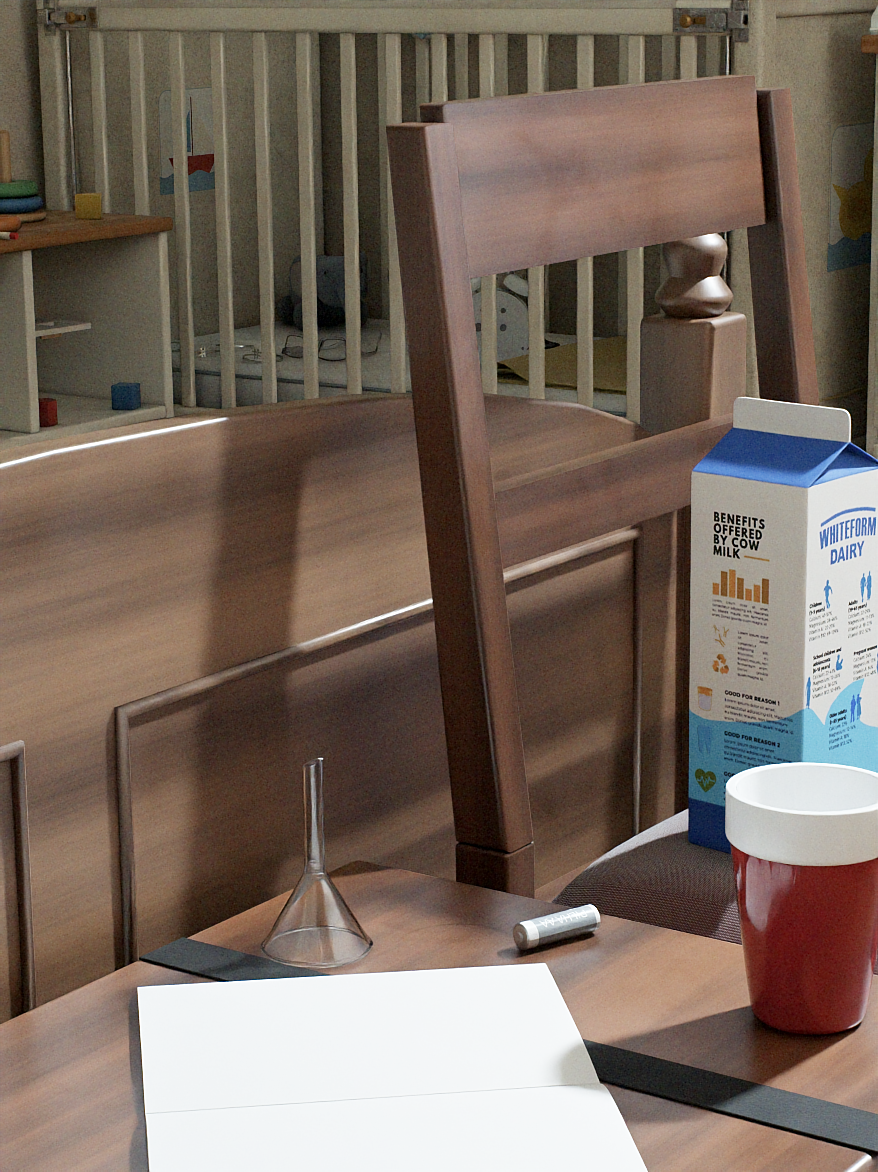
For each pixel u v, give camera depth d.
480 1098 1.227
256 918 1.481
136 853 1.475
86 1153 1.194
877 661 1.582
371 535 1.619
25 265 3.732
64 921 1.433
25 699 1.387
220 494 1.496
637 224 1.718
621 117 1.701
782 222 1.856
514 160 1.604
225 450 1.495
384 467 1.621
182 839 1.506
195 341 4.364
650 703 1.924
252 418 1.512
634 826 1.923
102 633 1.429
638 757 1.911
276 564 1.546
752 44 3.435
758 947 1.306
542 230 1.629
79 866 1.437
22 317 3.750
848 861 1.275
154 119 4.336
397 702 1.663
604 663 1.864
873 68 3.732
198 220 4.455
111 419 3.911
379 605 1.635
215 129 3.971
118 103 4.262
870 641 1.574
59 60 4.118
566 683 1.825
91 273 4.041
